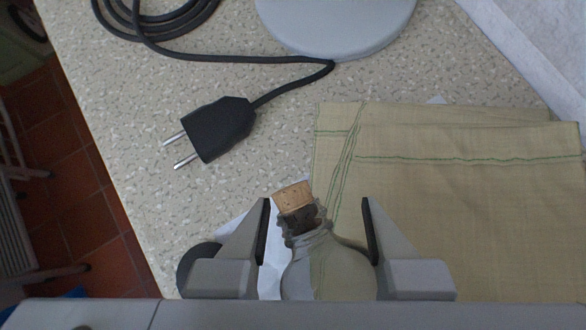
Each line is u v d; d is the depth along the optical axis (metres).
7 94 1.309
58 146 1.234
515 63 0.207
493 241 0.175
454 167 0.187
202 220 0.201
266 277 0.189
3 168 0.997
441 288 0.077
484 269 0.172
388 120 0.199
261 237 0.102
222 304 0.067
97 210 1.160
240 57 0.219
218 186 0.205
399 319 0.063
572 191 0.174
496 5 0.197
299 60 0.217
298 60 0.217
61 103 1.277
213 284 0.080
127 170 0.213
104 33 0.240
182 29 0.229
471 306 0.064
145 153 0.215
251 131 0.212
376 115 0.200
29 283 1.002
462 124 0.193
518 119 0.192
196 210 0.203
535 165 0.182
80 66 0.235
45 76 1.314
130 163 0.214
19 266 0.899
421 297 0.076
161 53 0.223
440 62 0.212
